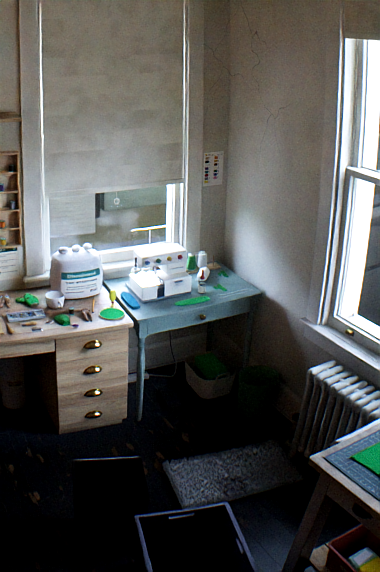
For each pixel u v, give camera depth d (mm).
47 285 3533
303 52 3119
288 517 2086
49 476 2618
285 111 3281
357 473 1434
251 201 3608
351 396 2285
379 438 1605
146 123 3688
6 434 3005
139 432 3040
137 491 1974
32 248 3491
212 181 3853
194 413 3206
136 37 3642
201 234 3854
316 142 3017
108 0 3578
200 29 3746
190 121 3759
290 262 3202
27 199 3468
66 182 3551
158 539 1882
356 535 1588
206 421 3108
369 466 1452
